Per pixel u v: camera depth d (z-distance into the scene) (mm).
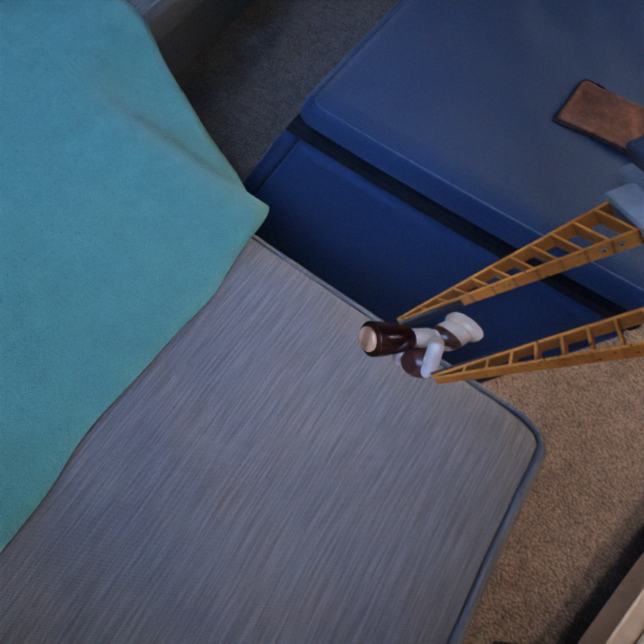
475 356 982
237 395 635
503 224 817
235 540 567
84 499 574
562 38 960
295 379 651
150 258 687
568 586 1035
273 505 588
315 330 680
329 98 875
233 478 593
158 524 565
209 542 559
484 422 658
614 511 1096
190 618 534
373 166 892
